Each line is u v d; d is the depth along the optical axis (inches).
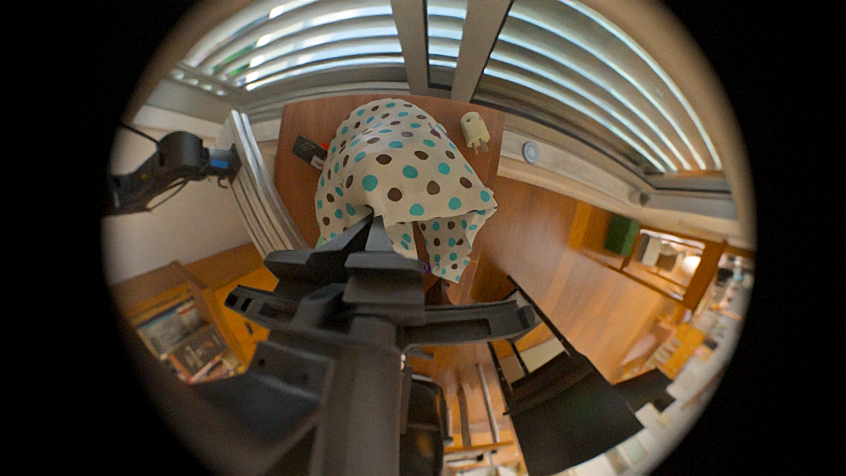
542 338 45.54
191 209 14.00
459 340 2.11
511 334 2.13
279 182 9.97
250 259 22.94
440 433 16.08
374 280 2.07
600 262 37.69
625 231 28.95
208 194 17.17
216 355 10.94
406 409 18.57
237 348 14.19
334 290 2.08
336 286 2.29
